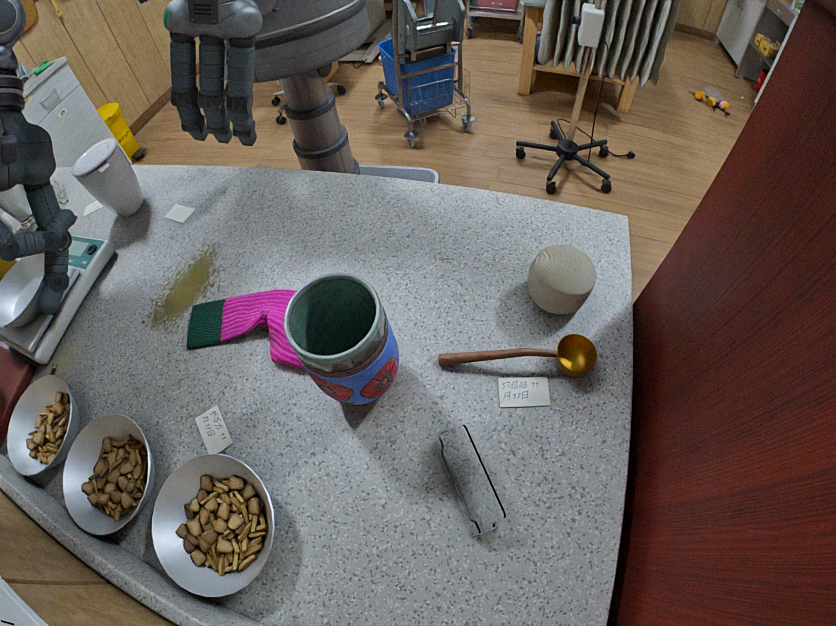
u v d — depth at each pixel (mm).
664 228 1558
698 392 275
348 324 378
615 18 1468
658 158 1795
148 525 329
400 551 316
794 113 177
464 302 437
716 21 2515
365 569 309
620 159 1793
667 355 348
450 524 325
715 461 228
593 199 1657
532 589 292
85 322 461
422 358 407
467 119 1860
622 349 396
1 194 510
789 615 116
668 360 344
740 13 2150
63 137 1471
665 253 1490
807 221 169
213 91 402
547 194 1682
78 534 281
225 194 561
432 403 382
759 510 169
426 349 412
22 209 567
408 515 331
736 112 2050
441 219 500
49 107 1337
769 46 1833
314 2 560
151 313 459
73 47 1607
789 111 182
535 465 346
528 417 369
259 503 329
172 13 314
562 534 313
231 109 425
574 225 484
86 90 1815
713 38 2655
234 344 428
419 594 296
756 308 216
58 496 340
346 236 496
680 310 336
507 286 444
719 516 205
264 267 481
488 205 508
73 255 490
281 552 318
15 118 298
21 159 310
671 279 367
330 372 288
